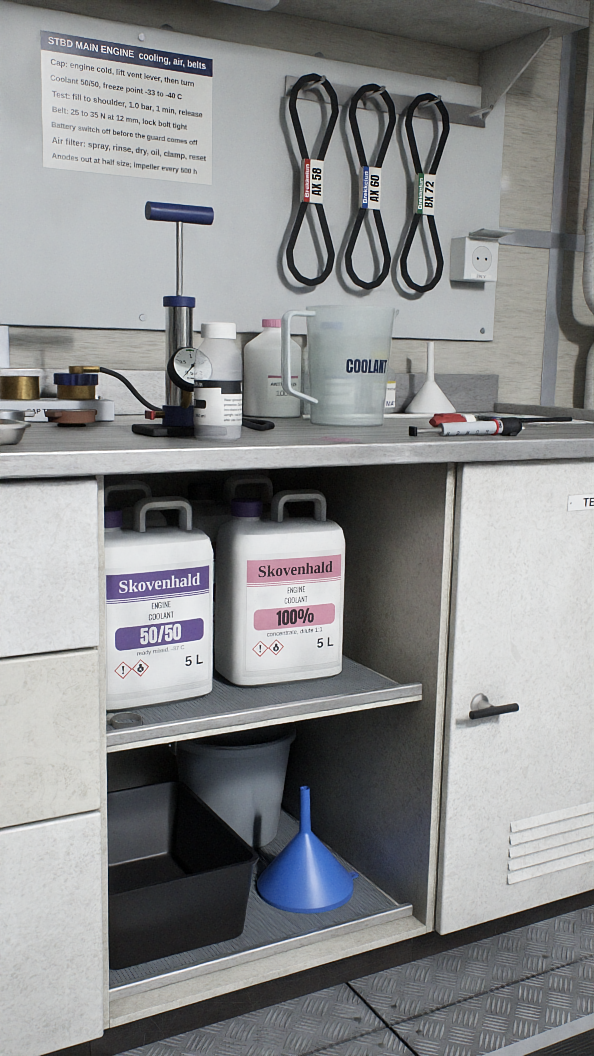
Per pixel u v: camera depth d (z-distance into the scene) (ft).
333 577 5.281
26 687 4.014
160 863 5.869
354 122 6.280
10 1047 4.222
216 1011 4.956
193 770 5.945
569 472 5.185
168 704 4.963
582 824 5.613
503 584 5.094
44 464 3.827
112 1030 4.700
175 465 4.077
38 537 3.943
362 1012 5.075
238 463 4.207
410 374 6.915
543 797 5.460
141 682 4.828
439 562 5.002
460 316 7.042
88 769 4.193
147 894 4.816
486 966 5.483
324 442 4.461
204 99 5.944
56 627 4.034
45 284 5.682
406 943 5.467
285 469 6.336
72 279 5.749
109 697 4.774
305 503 6.140
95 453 3.914
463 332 7.075
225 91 5.999
